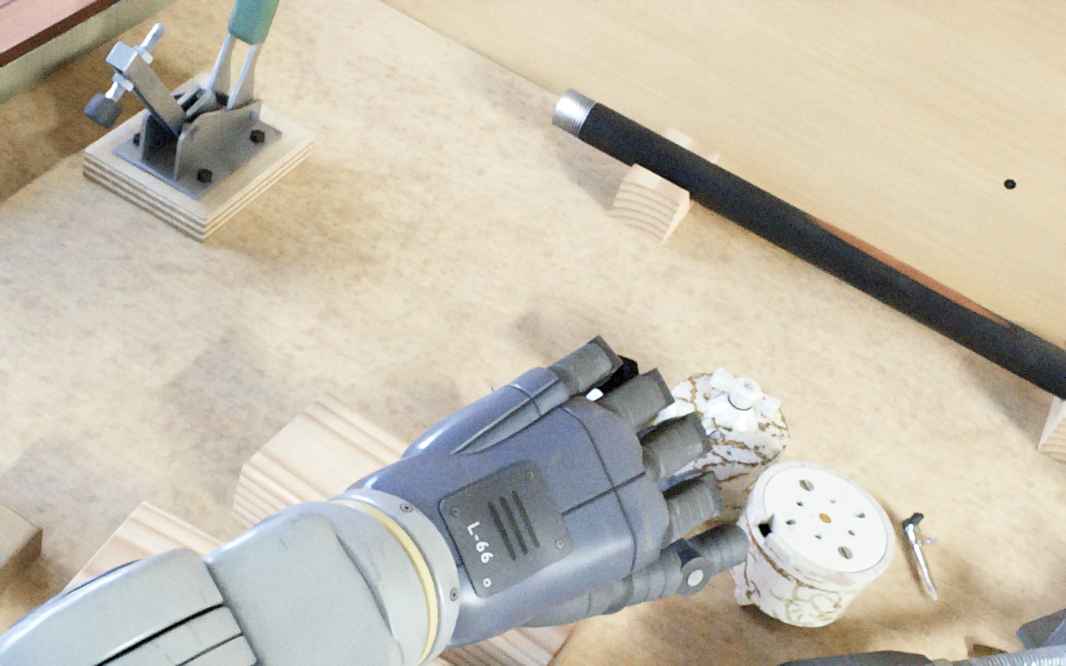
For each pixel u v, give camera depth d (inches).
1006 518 31.86
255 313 30.08
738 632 27.60
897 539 30.49
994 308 36.52
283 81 35.93
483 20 38.68
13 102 32.67
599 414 19.62
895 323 35.72
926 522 31.09
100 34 34.52
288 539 16.20
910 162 35.39
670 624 27.30
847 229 37.18
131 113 33.51
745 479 28.70
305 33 37.63
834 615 26.70
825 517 26.63
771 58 35.54
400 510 17.52
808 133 36.20
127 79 27.69
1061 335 36.09
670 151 35.21
